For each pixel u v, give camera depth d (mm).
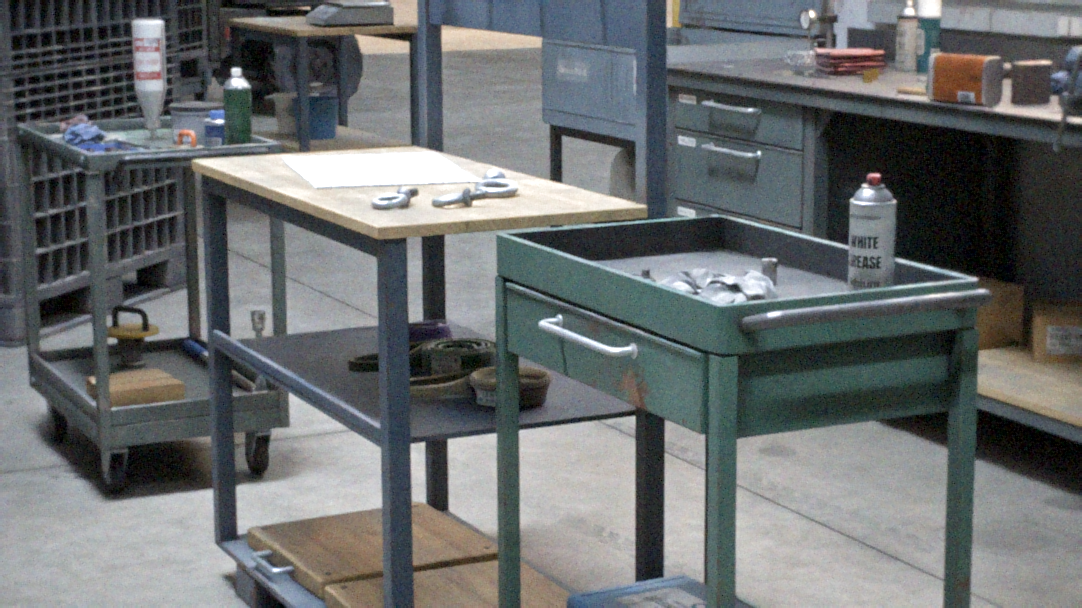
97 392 4952
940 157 6008
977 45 6159
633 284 3042
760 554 4590
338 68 10454
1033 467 5275
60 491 5119
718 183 6221
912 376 3023
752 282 3052
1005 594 4316
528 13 3997
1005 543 4657
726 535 2892
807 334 2896
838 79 5865
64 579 4453
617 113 6971
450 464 5340
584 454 5427
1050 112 4912
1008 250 6186
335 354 4202
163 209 7650
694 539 4701
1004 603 4261
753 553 4598
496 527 4801
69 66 6994
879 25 6666
